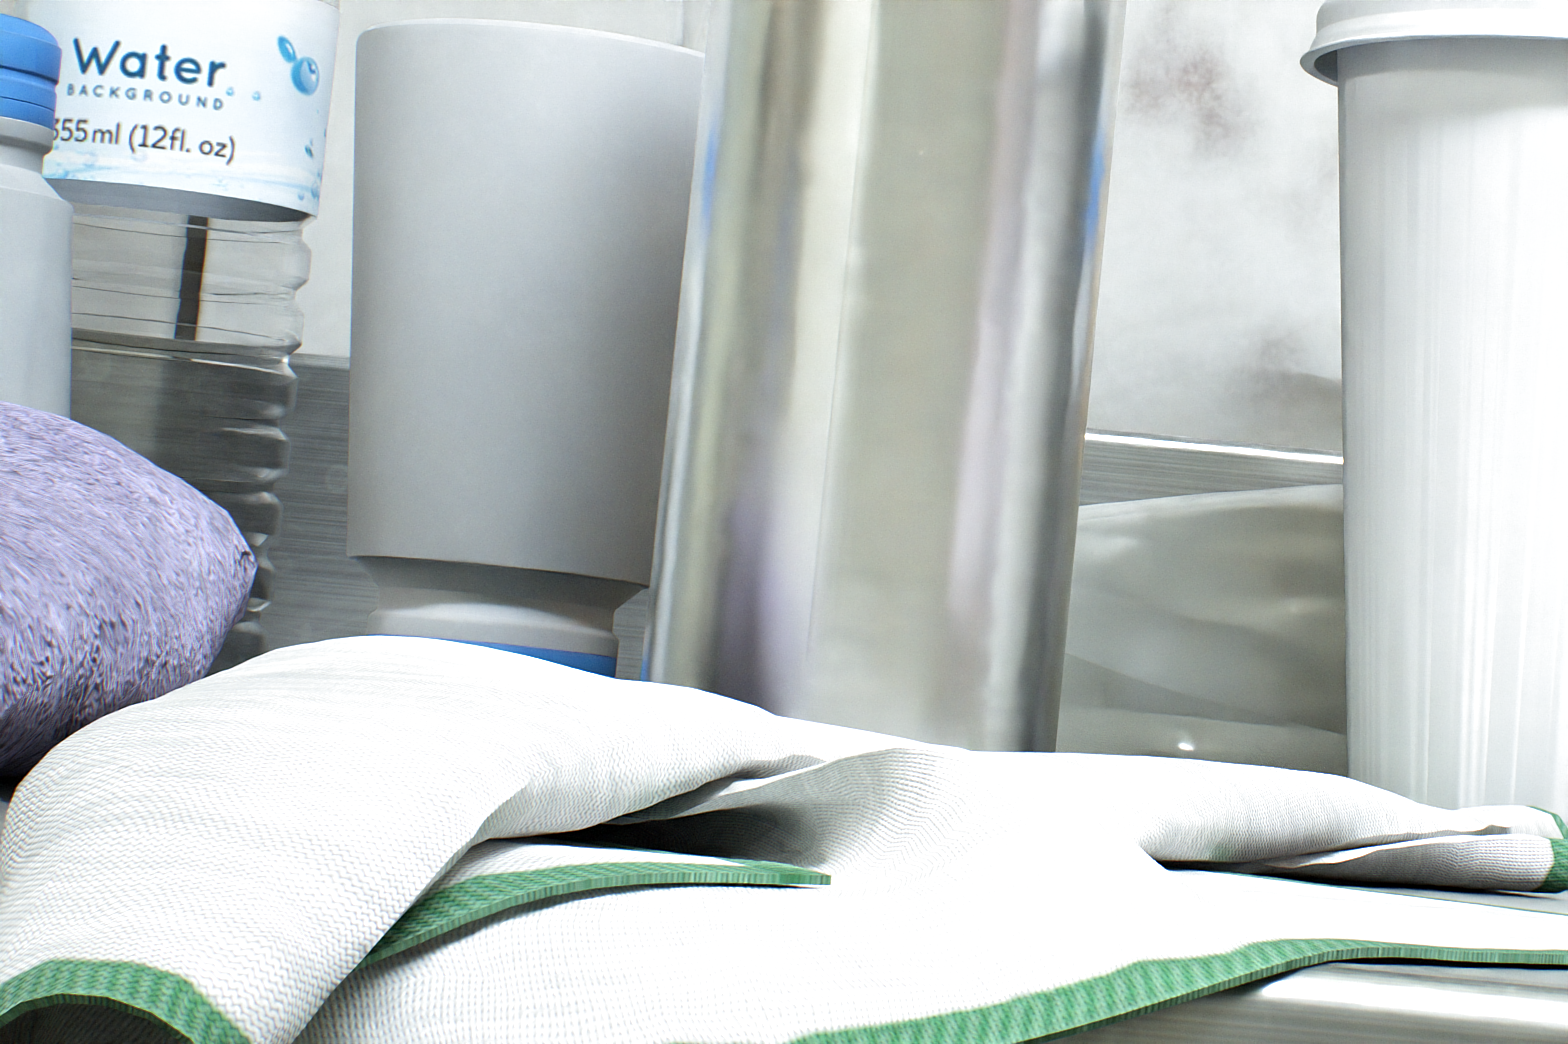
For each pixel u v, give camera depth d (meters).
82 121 0.795
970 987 0.349
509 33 0.696
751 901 0.357
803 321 0.613
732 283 0.620
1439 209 0.615
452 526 0.694
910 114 0.614
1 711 0.401
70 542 0.463
